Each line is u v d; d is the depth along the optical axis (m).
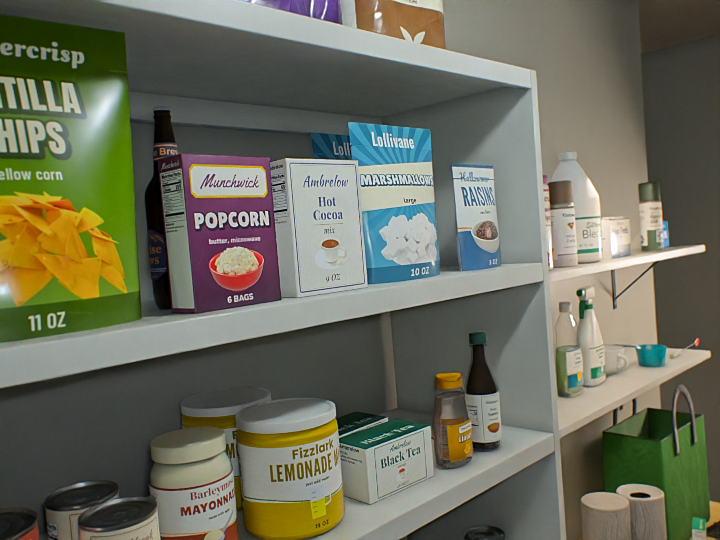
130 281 0.675
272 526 0.817
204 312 0.715
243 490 0.846
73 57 0.662
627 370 1.952
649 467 1.866
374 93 1.136
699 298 3.096
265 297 0.776
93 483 0.770
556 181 1.561
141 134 1.035
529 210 1.158
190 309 0.714
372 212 0.944
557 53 1.977
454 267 1.217
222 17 0.695
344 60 0.913
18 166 0.600
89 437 0.969
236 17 0.707
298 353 1.250
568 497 1.972
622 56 2.301
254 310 0.716
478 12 1.691
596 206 1.657
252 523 0.834
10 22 0.626
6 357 0.541
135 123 1.029
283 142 1.235
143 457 1.027
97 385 0.979
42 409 0.924
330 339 1.309
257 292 0.768
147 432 1.033
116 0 0.614
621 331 2.254
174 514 0.746
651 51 3.145
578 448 2.022
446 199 1.281
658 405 2.466
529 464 1.106
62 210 0.618
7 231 0.586
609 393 1.710
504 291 1.209
